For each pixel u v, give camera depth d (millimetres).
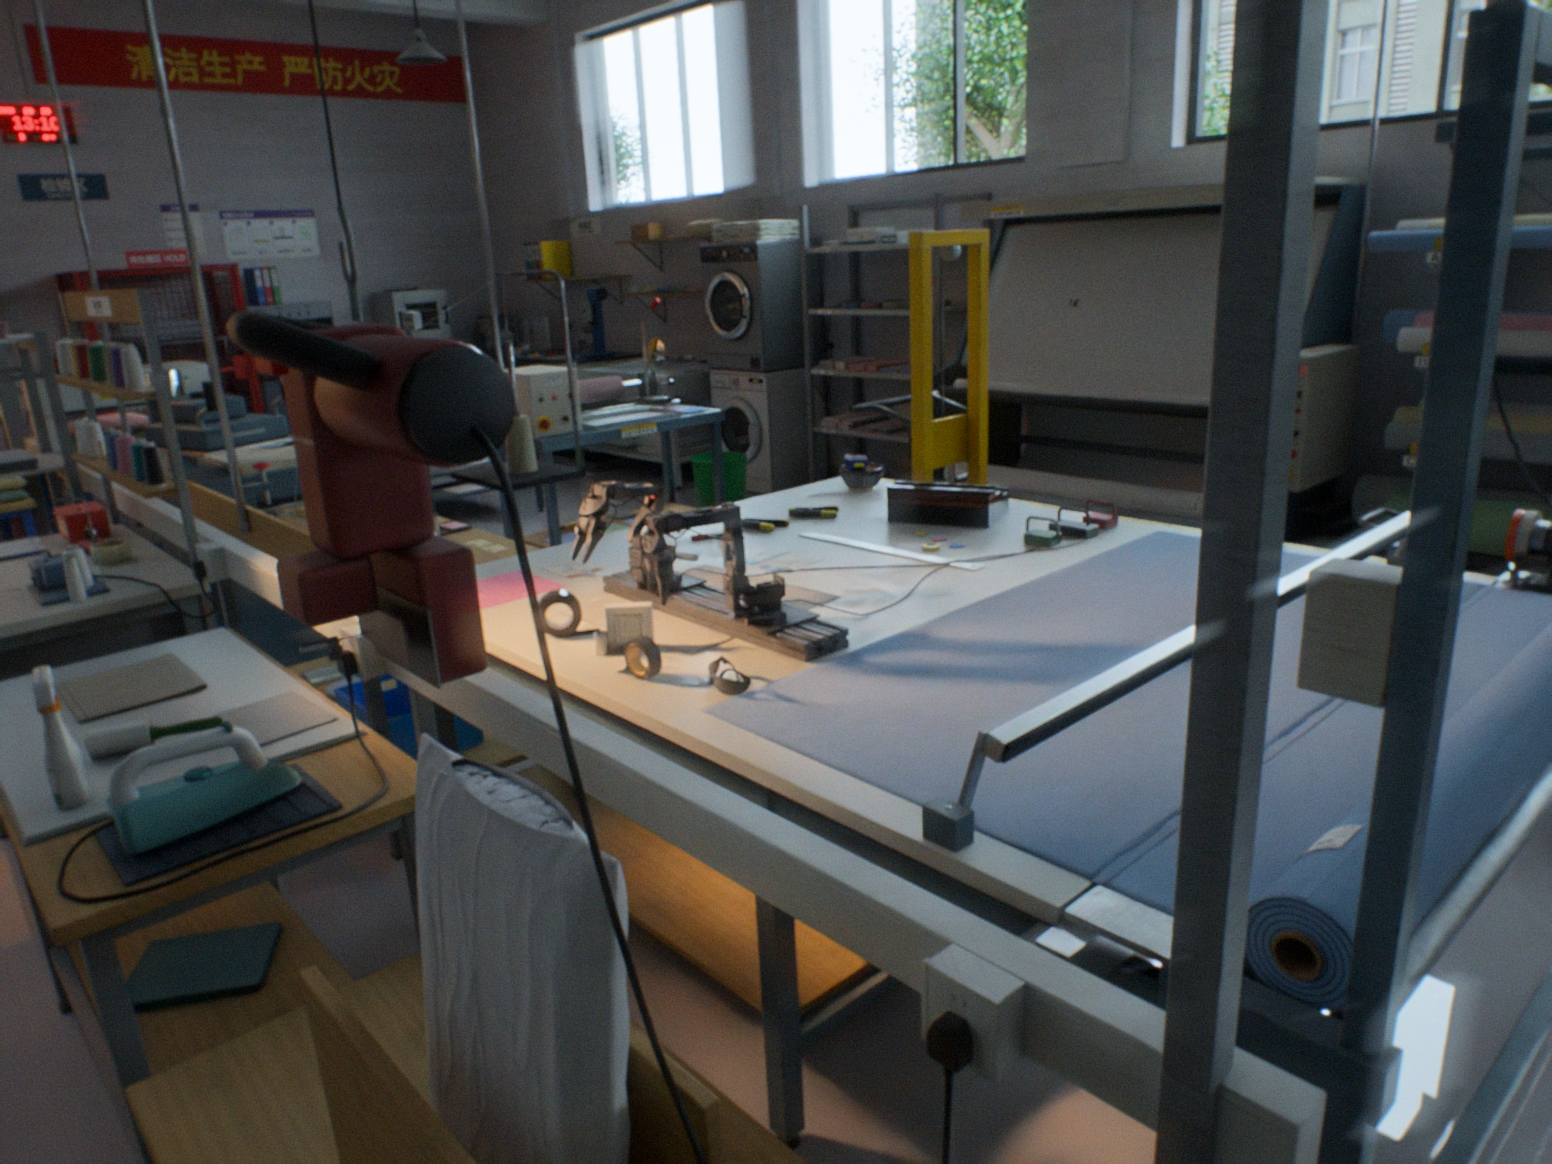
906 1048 2273
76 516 3166
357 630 1963
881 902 1073
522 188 10030
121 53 8327
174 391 4194
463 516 7347
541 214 9892
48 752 1721
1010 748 1392
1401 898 1003
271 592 2409
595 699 2039
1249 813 752
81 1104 2216
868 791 1603
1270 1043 1131
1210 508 696
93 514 3195
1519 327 4131
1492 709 1559
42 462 3907
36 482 6941
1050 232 5775
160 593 2652
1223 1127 823
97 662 2426
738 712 1901
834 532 3077
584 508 2339
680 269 8581
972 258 3910
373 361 748
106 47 8254
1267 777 1582
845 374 6828
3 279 8098
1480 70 810
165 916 1570
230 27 8801
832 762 1699
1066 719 1476
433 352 725
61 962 2396
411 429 718
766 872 1205
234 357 8619
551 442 5278
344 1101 1068
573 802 2846
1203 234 5140
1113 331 5328
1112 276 5425
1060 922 1293
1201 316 5023
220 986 2258
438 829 1008
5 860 3190
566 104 9208
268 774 1733
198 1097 1375
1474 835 1336
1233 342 660
